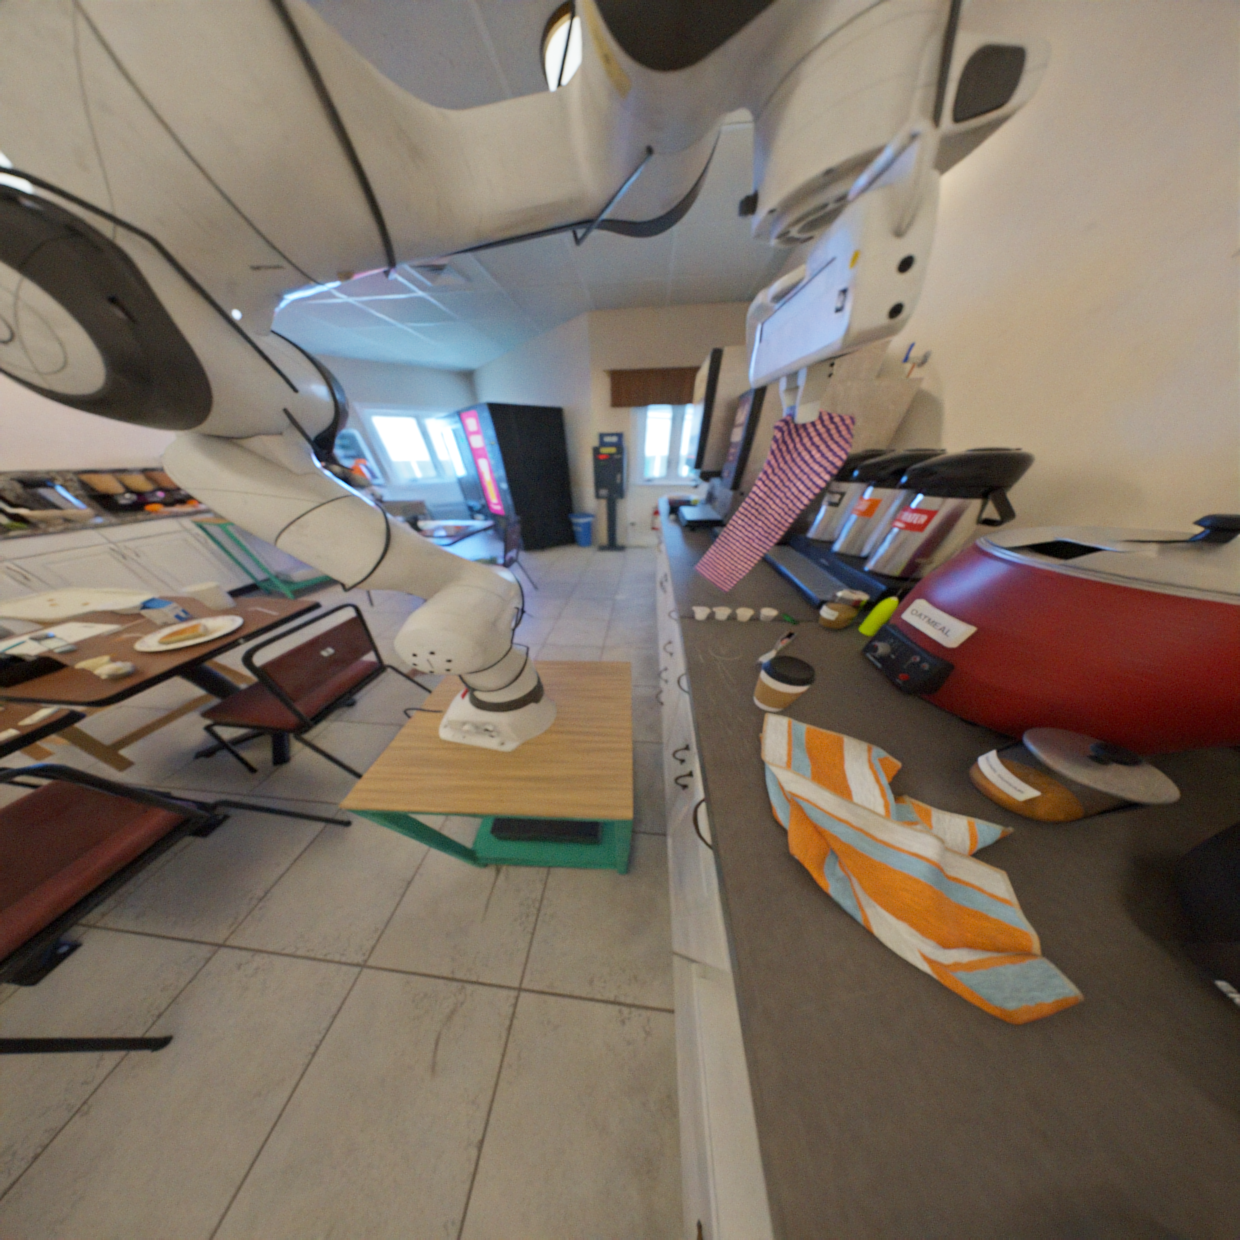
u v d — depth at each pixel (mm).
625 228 255
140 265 177
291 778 1197
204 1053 645
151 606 977
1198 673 259
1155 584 262
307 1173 536
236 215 172
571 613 2400
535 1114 581
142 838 669
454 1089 605
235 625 976
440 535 2033
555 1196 516
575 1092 600
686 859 607
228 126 148
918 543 643
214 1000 708
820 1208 158
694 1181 414
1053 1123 177
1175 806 331
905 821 318
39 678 775
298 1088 608
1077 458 565
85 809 537
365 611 2482
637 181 212
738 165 1289
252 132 150
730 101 176
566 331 2837
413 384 4160
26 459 2060
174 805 668
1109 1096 184
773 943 243
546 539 3875
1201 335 444
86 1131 572
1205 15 458
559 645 2001
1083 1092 185
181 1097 601
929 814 325
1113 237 537
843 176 177
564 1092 600
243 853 971
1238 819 318
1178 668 264
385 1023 676
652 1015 681
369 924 820
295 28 139
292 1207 511
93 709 1395
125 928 820
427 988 720
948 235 849
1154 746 318
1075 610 296
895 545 676
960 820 313
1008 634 334
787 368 254
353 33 869
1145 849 296
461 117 203
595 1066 625
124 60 134
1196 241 453
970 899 262
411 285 2152
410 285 2151
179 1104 595
